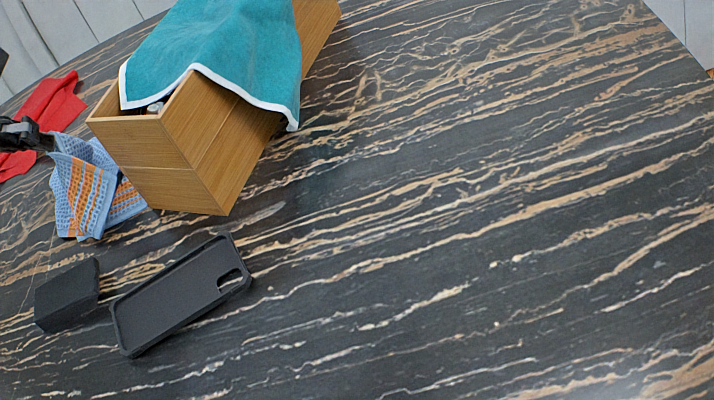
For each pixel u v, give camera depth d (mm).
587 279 512
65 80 1057
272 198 693
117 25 1250
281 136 758
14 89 1299
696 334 443
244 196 710
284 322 581
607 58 677
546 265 535
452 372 498
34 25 1195
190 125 627
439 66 754
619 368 452
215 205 686
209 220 703
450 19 813
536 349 488
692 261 486
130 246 718
